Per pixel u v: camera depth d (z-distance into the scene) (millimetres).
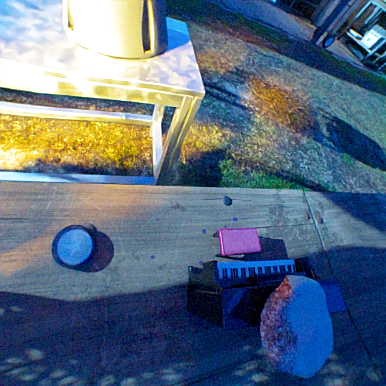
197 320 191
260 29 2815
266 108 1544
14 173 593
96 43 331
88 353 151
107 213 216
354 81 3138
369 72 4015
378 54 4320
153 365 161
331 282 154
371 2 4217
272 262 188
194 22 2055
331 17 3265
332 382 200
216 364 175
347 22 5097
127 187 239
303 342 102
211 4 2650
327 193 362
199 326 188
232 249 216
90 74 311
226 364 178
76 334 155
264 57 2188
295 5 4725
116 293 181
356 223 350
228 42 2056
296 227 293
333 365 209
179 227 236
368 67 4313
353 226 343
